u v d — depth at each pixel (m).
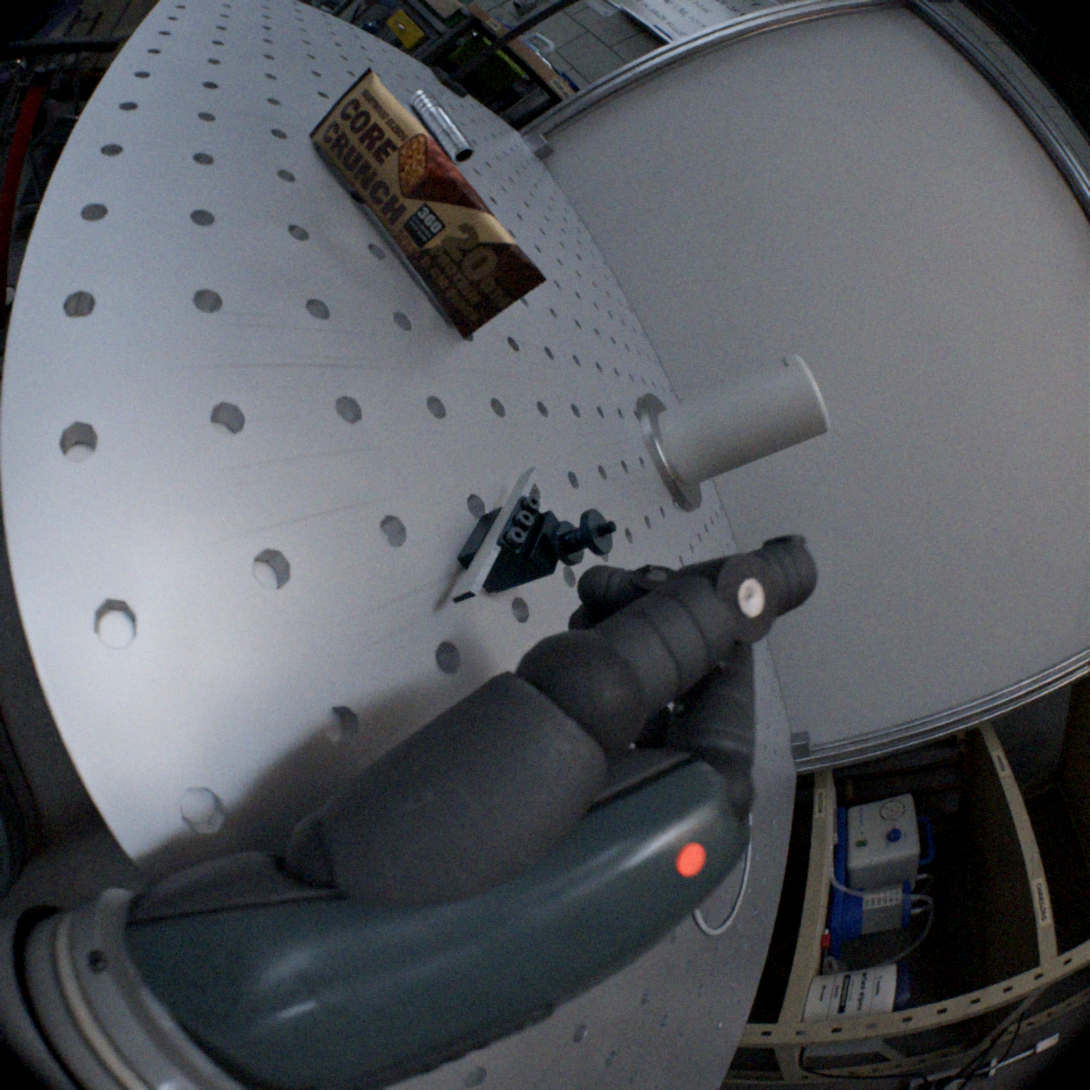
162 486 0.094
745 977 0.290
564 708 0.058
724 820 0.053
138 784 0.066
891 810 0.684
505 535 0.172
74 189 0.058
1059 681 0.376
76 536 0.070
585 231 0.663
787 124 0.442
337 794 0.052
